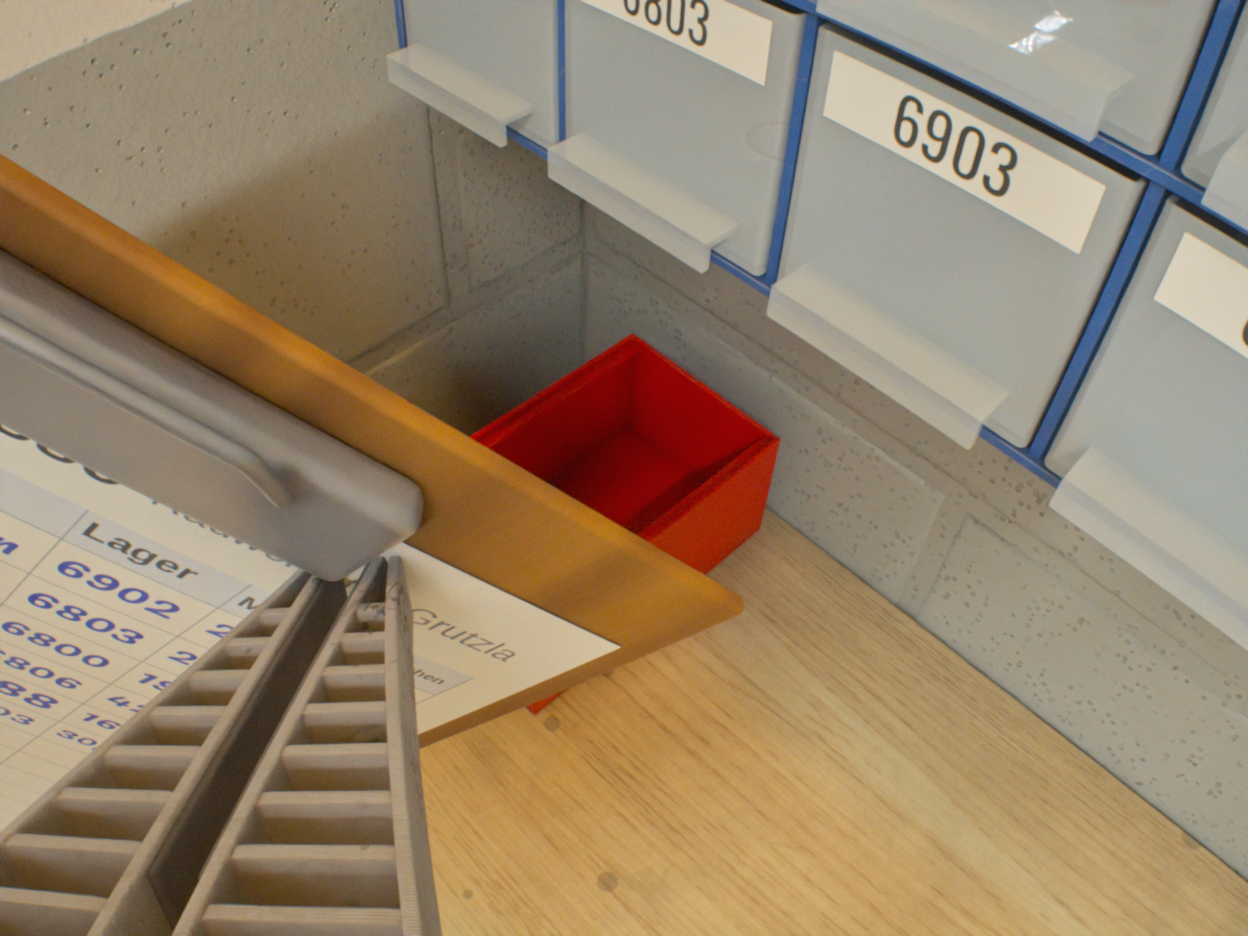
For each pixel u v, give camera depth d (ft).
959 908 1.338
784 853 1.397
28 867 0.295
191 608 0.534
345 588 0.503
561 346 1.968
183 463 0.384
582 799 1.447
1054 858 1.385
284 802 0.313
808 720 1.542
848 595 1.700
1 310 0.316
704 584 0.537
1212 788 1.330
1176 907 1.322
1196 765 1.335
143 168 1.110
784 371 1.612
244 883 0.291
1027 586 1.435
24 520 0.462
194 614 0.539
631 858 1.389
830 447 1.615
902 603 1.699
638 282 1.782
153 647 0.572
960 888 1.359
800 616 1.670
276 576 0.508
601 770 1.479
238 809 0.309
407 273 1.547
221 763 0.342
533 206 1.669
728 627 1.653
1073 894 1.346
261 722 0.381
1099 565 1.303
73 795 0.318
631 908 1.339
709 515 1.571
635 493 1.820
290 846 0.291
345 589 0.503
